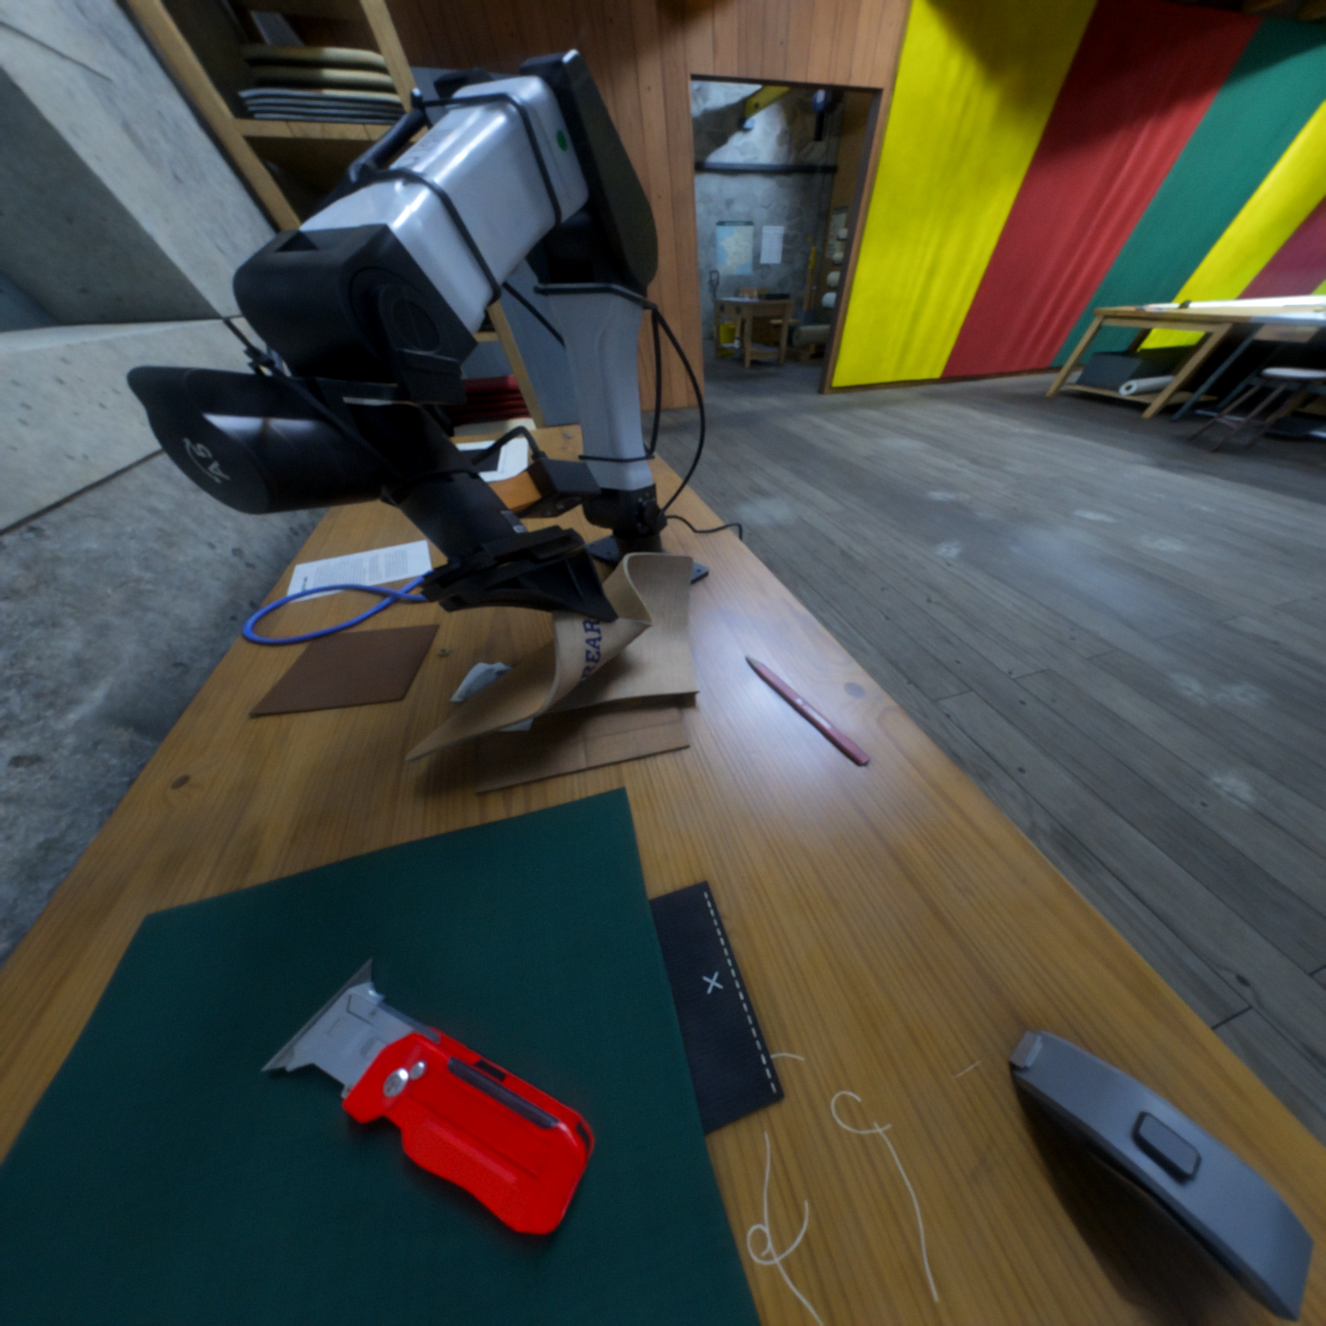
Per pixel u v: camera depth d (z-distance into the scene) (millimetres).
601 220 282
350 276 170
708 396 4526
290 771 341
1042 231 3690
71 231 591
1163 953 791
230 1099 203
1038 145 3182
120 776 354
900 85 2722
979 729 1184
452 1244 171
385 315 179
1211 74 3127
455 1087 192
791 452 3051
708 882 272
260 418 169
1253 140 3570
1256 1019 719
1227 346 3605
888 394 4413
